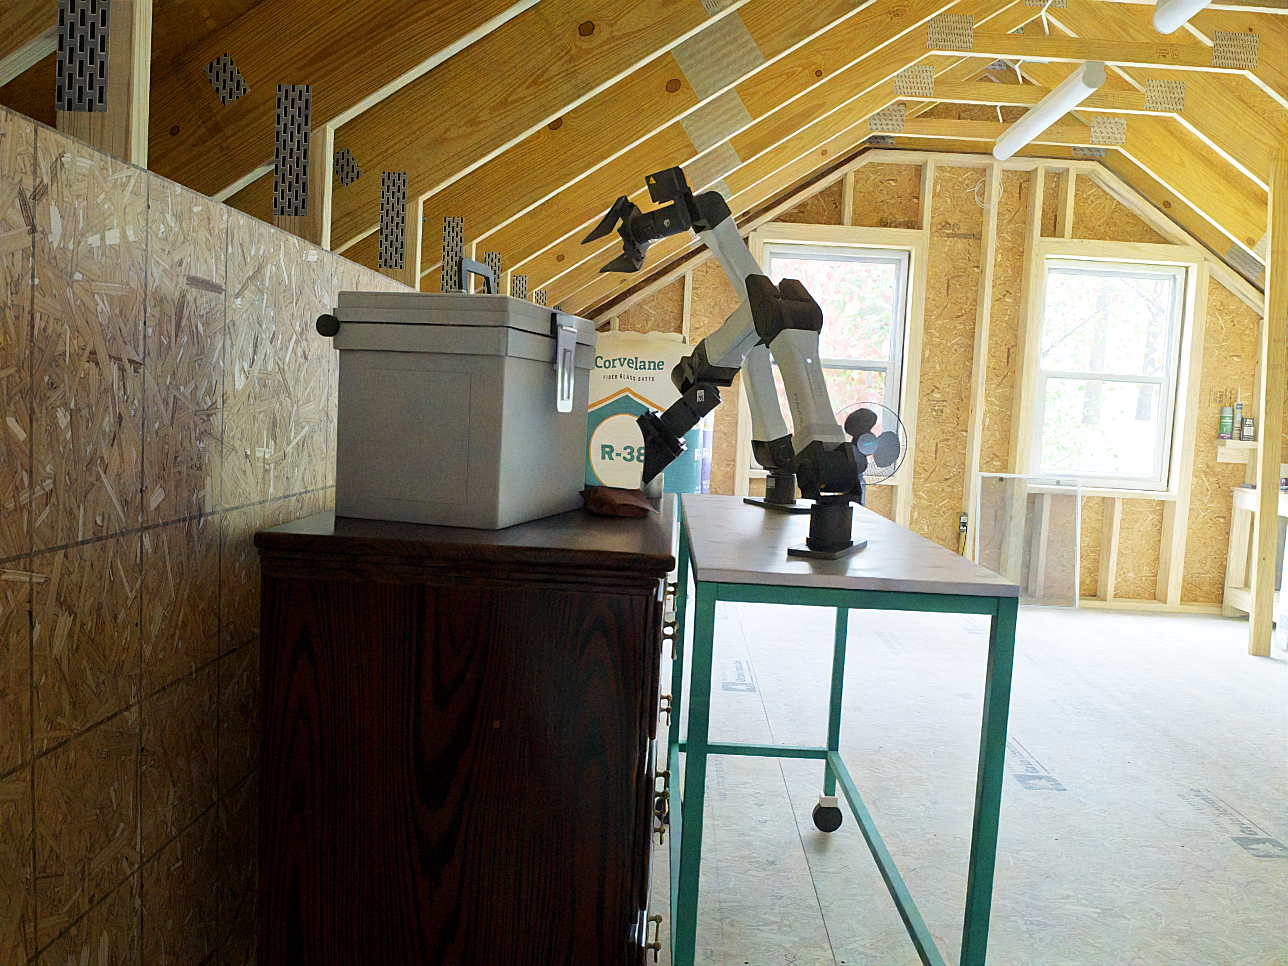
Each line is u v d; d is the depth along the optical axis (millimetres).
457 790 1207
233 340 1361
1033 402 5519
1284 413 5627
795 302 1570
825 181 5455
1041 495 5535
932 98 4610
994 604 1247
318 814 1214
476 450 1284
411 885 1218
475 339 1268
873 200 5593
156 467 1174
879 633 4645
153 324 1149
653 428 1820
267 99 1688
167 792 1238
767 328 1557
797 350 1529
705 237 1980
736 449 5633
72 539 1013
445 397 1288
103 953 1102
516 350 1289
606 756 1199
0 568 902
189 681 1284
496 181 2889
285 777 1211
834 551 1391
